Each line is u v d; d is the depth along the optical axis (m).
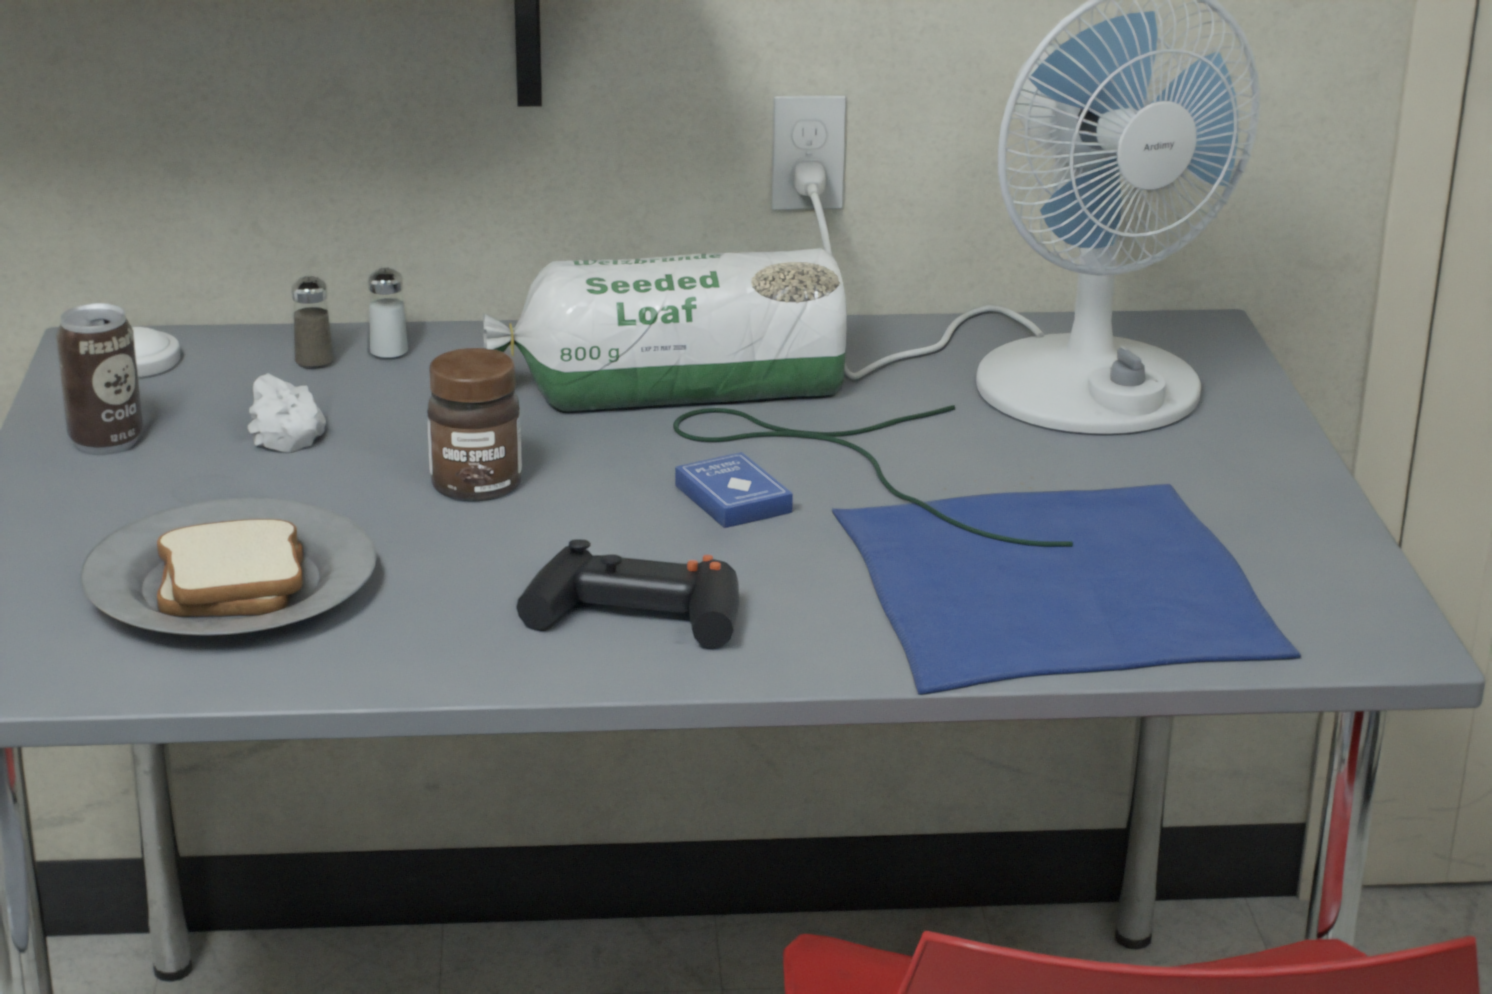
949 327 2.520
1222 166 2.268
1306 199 2.552
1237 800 2.868
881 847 2.855
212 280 2.503
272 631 1.967
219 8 2.385
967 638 1.969
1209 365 2.461
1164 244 2.562
